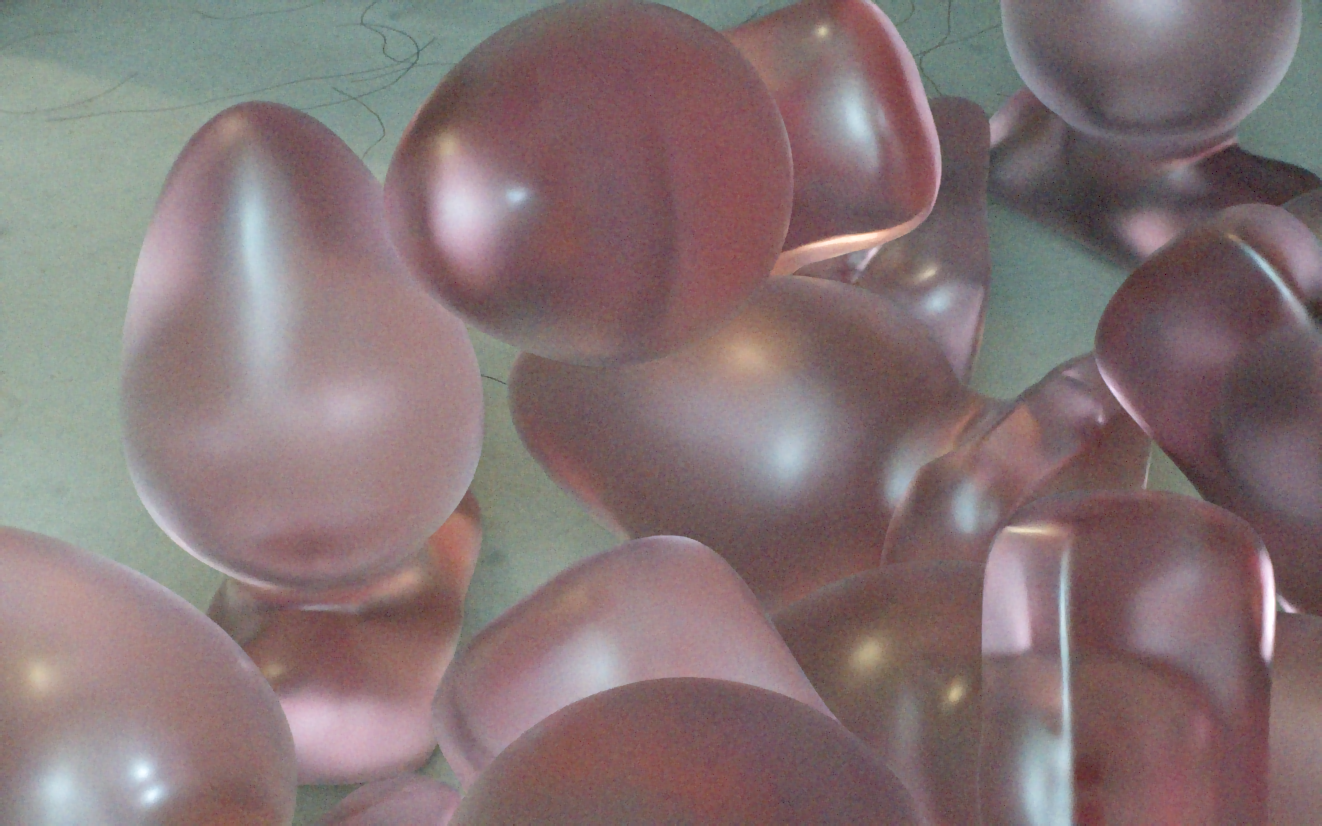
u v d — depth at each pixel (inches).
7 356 25.02
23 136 28.28
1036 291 24.70
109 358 24.87
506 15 29.59
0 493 23.35
